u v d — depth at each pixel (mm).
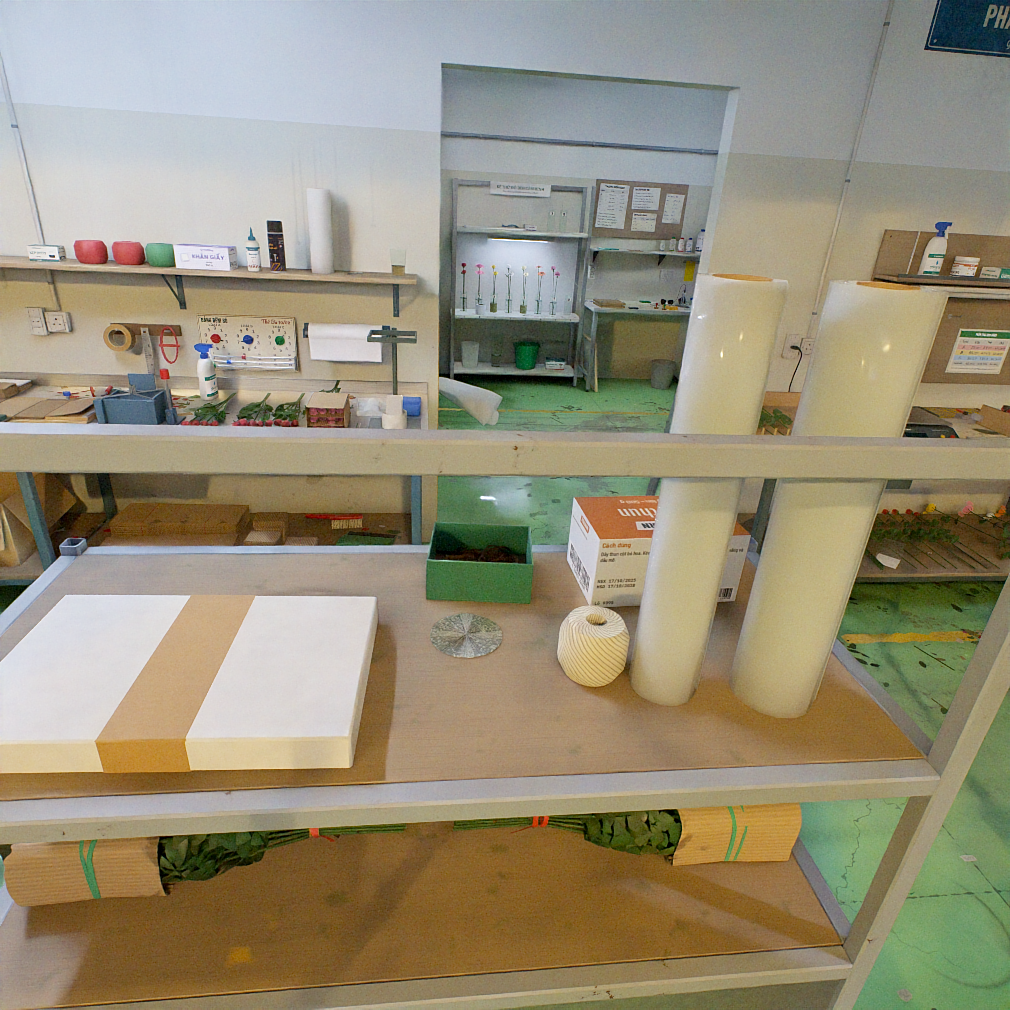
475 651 884
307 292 3011
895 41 2822
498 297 6853
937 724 2519
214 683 740
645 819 956
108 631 815
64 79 2580
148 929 873
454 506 4077
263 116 2701
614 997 849
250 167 2774
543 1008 861
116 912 891
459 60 2688
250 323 3028
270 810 646
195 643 802
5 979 810
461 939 882
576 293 6893
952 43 2844
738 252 3135
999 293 3185
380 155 2805
